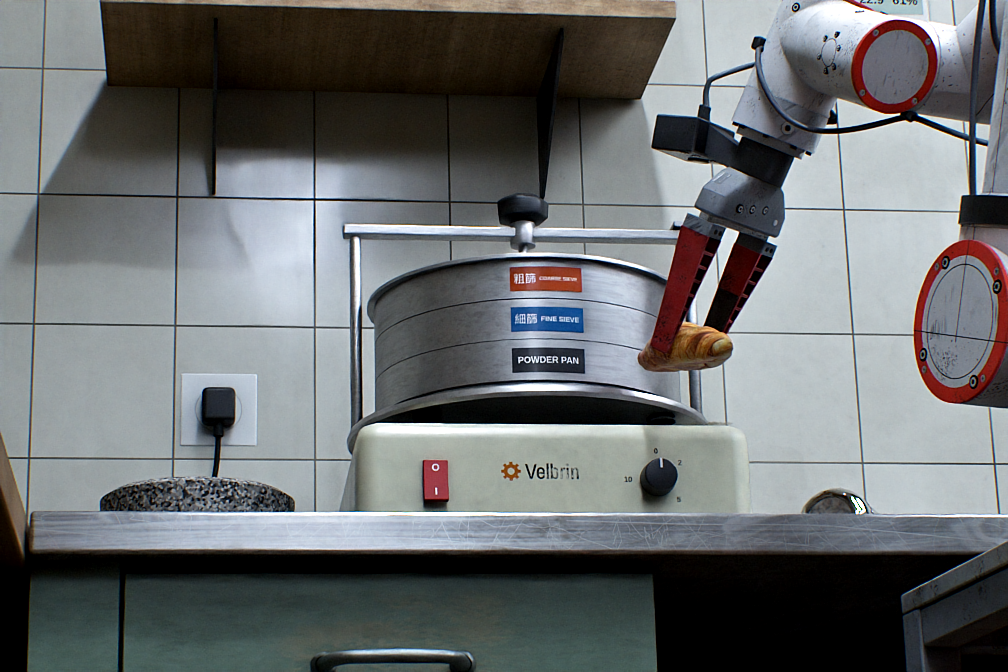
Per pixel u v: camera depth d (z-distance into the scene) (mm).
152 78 2643
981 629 1714
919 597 1783
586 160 2710
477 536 1889
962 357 1651
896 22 1946
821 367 2669
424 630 1886
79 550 1847
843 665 2443
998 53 1787
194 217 2632
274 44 2566
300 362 2596
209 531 1864
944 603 1742
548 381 2182
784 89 2057
